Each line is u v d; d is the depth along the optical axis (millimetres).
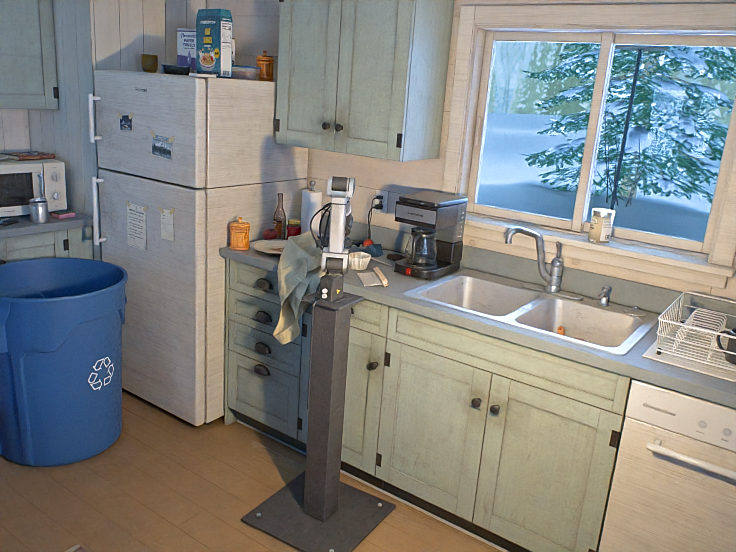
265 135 3108
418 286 2639
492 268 2897
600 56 2559
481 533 2563
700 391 1895
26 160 3365
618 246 2557
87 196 3436
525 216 2862
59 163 3392
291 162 3294
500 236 2852
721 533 1958
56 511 2560
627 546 2140
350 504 2711
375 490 2840
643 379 1985
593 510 2197
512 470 2363
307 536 2502
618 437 2096
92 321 2748
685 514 2011
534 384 2240
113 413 2988
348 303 2346
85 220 3374
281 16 2951
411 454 2624
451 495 2542
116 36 3270
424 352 2486
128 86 2990
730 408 1881
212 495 2726
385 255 3087
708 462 1898
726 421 1887
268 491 2780
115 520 2533
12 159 3352
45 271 3116
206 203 2919
